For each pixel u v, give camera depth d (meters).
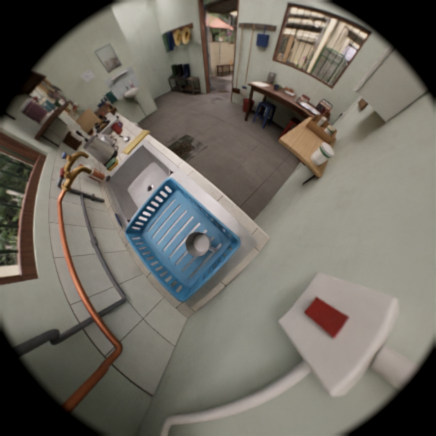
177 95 1.845
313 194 0.309
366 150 0.117
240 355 0.089
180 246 0.382
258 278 0.252
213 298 0.359
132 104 1.185
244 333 0.126
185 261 0.374
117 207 0.408
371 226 0.069
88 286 0.136
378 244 0.051
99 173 0.379
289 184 0.917
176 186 0.371
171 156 0.451
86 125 0.477
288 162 1.427
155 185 0.600
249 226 0.402
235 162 1.398
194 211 0.402
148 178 0.609
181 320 0.310
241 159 1.409
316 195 0.283
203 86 1.631
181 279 0.363
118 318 0.148
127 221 0.404
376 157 0.083
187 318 0.346
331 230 0.143
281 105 1.200
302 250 0.187
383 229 0.051
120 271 0.270
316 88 0.593
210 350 0.128
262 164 1.403
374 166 0.086
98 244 0.249
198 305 0.353
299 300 0.086
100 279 0.181
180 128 1.534
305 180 0.513
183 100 1.762
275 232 0.404
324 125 0.373
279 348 0.069
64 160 0.199
